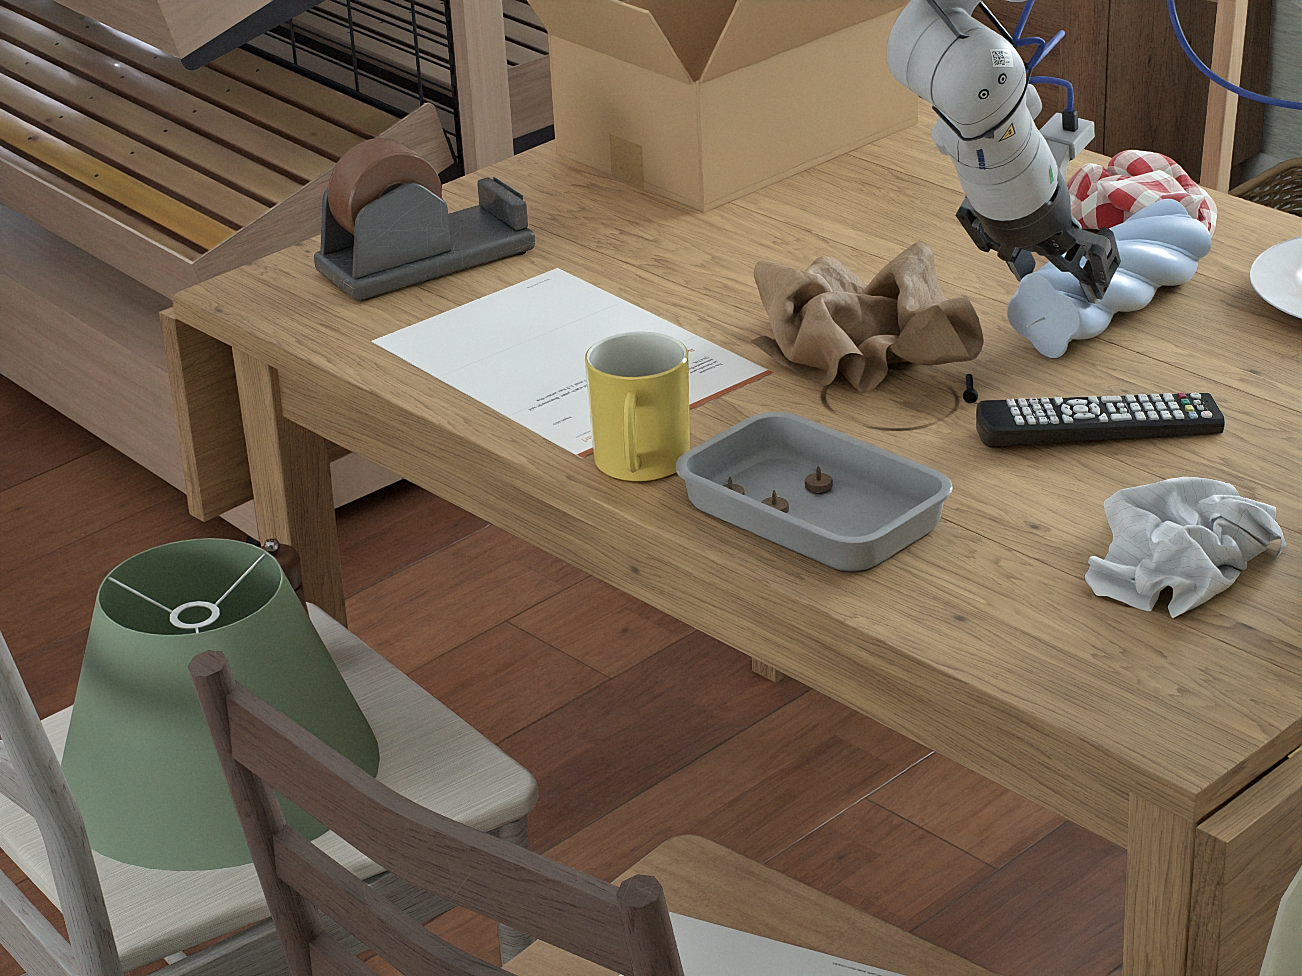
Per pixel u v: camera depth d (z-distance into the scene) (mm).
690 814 3033
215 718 1744
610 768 3115
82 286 3746
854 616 1985
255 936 2212
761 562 2056
